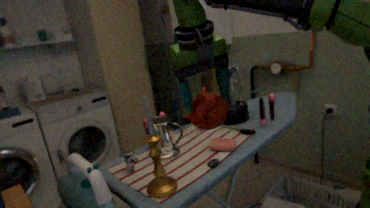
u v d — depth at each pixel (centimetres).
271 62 203.7
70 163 70.6
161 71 315.5
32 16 234.2
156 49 309.9
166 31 287.1
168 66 290.5
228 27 218.6
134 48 249.6
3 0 217.9
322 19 31.7
